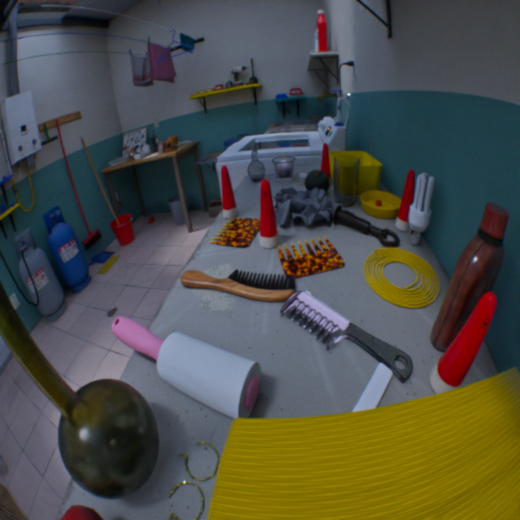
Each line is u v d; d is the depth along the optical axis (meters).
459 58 0.213
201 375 0.188
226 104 2.321
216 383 0.182
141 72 1.922
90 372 1.140
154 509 0.127
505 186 0.173
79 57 1.681
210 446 0.176
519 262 0.154
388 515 0.075
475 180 0.234
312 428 0.133
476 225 0.239
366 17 0.593
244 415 0.186
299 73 2.056
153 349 0.230
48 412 0.861
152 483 0.146
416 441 0.106
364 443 0.116
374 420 0.128
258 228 0.490
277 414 0.199
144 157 2.245
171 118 2.470
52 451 0.682
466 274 0.167
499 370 0.168
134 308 1.605
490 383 0.117
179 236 2.466
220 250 0.445
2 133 0.964
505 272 0.178
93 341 1.344
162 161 2.754
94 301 1.697
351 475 0.101
